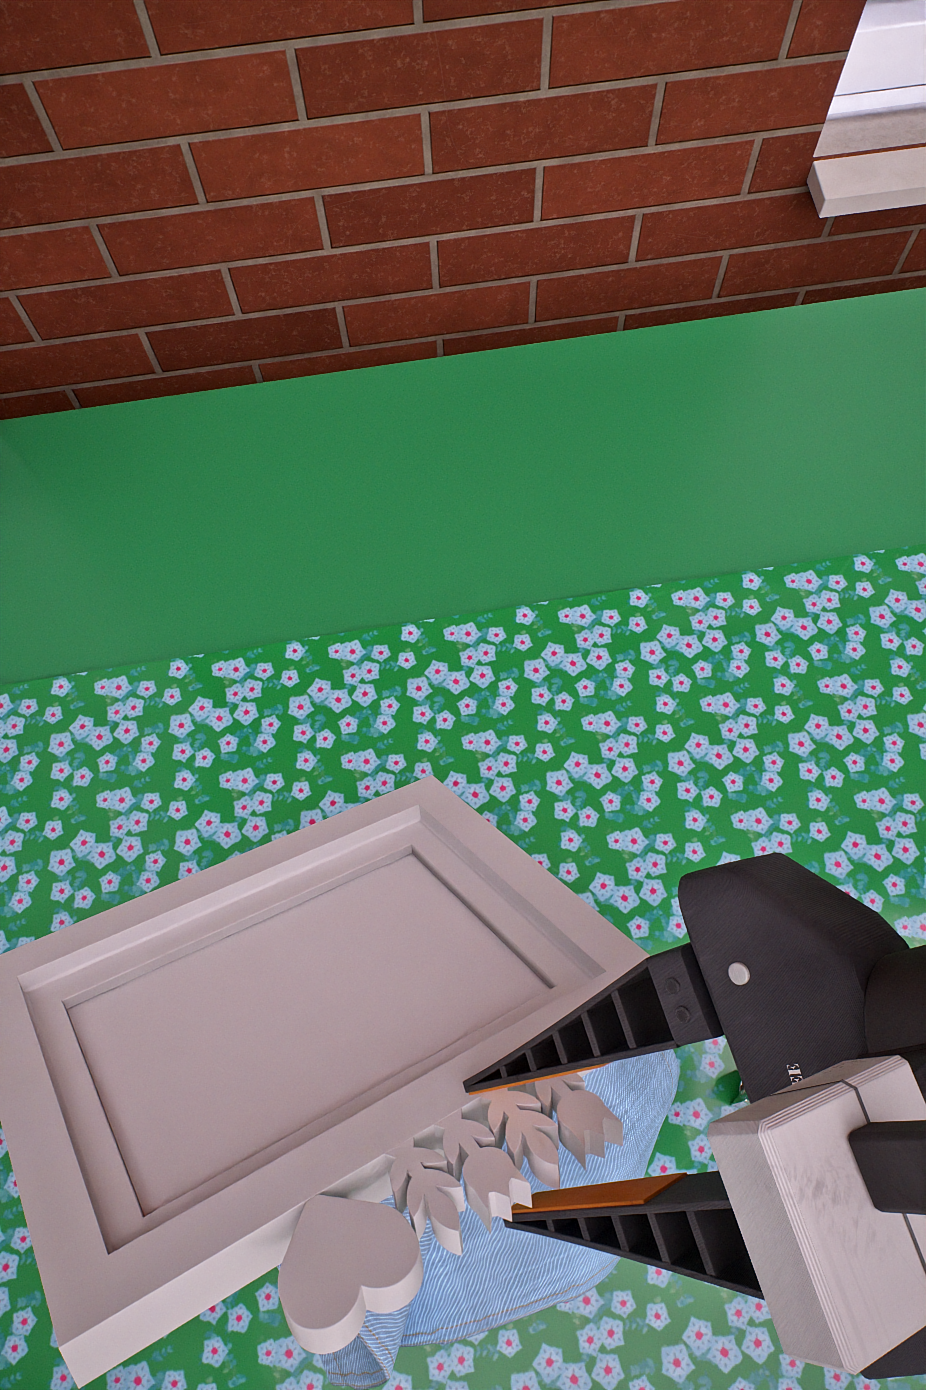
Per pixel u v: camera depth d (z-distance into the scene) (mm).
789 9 885
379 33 851
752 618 846
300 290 1100
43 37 814
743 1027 250
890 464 904
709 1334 651
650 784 793
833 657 831
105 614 867
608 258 1123
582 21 867
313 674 837
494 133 956
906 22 1001
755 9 880
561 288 1154
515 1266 571
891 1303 151
